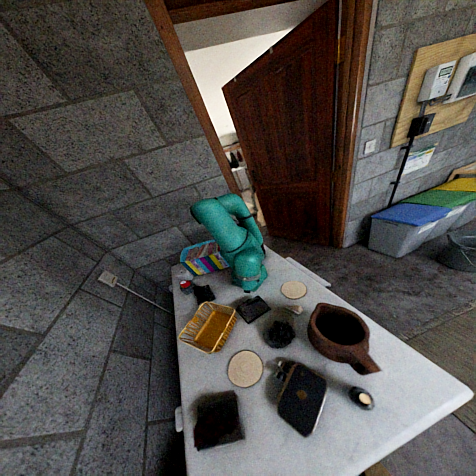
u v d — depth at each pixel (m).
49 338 0.436
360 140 1.044
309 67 0.924
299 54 0.904
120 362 0.568
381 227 1.410
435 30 0.812
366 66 0.821
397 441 0.287
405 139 1.144
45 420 0.343
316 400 0.331
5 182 0.624
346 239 1.699
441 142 1.315
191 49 0.836
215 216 0.391
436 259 1.376
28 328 0.410
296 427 0.307
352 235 1.693
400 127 1.068
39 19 0.454
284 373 0.392
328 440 0.306
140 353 0.665
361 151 1.097
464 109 1.166
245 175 5.352
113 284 0.762
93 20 0.482
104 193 0.744
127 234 0.891
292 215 1.865
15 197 0.613
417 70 0.883
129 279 0.921
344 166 1.188
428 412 0.303
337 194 1.375
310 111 1.068
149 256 1.019
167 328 0.949
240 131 1.474
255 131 1.393
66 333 0.478
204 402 0.405
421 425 0.294
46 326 0.446
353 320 0.360
